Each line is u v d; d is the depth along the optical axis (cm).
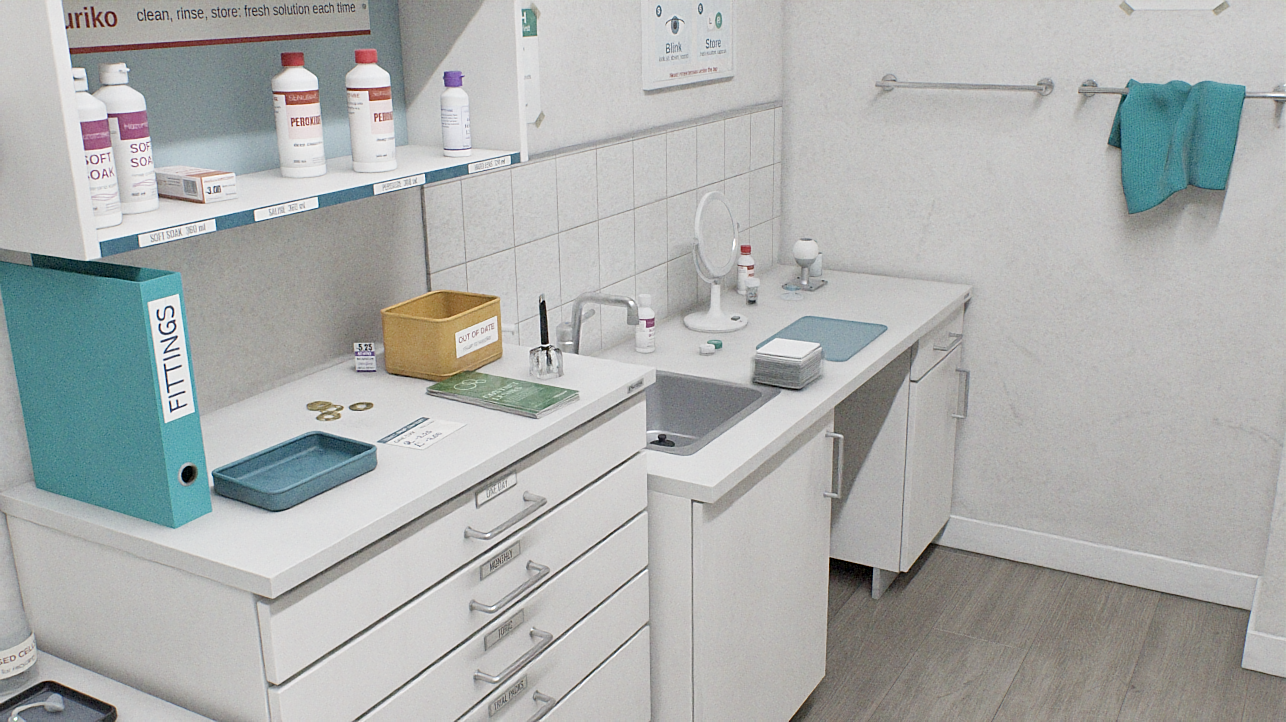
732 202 312.1
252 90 171.8
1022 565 330.7
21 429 149.5
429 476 150.6
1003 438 326.9
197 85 163.6
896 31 311.7
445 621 155.4
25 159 127.6
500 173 225.2
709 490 194.6
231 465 147.9
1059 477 322.0
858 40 317.3
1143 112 280.3
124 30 152.7
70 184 125.0
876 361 256.9
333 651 138.9
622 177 263.2
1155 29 281.6
